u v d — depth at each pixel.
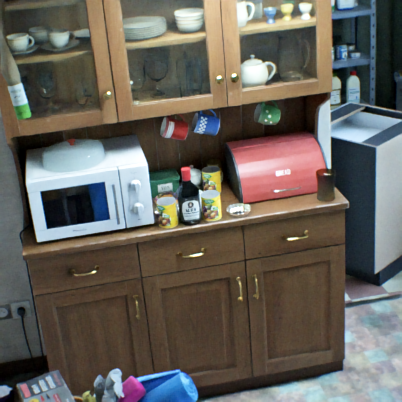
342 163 3.924
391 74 5.784
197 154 3.389
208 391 3.421
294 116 3.398
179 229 3.026
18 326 3.603
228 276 3.163
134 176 2.959
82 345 3.174
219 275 3.154
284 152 3.212
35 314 3.309
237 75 2.930
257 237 3.113
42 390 2.047
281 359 3.385
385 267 4.097
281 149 3.225
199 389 3.408
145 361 3.260
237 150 3.236
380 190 3.862
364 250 4.025
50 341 3.138
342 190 3.988
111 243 2.996
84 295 3.080
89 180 2.933
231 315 3.252
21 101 1.210
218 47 2.901
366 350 3.627
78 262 3.015
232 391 3.446
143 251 3.047
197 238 3.066
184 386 2.049
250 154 3.207
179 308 3.185
